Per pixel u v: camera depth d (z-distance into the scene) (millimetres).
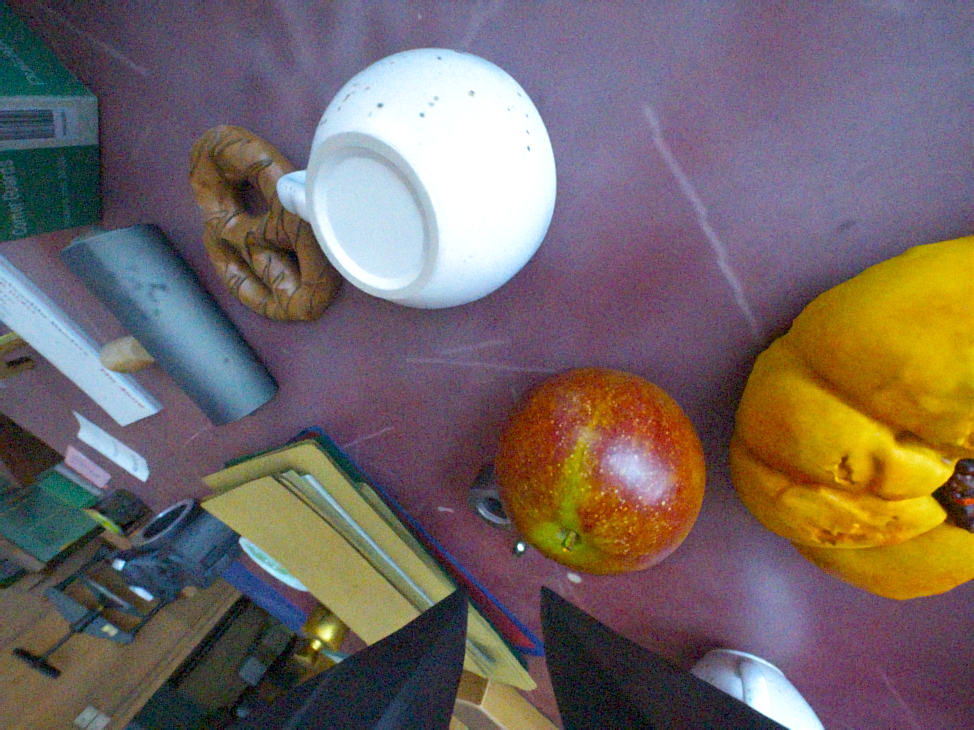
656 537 97
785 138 87
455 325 155
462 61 88
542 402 112
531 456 104
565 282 127
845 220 91
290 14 113
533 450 104
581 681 78
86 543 2866
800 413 91
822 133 85
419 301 102
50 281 279
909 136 81
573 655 83
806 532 104
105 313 276
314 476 238
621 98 94
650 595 212
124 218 201
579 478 97
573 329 136
